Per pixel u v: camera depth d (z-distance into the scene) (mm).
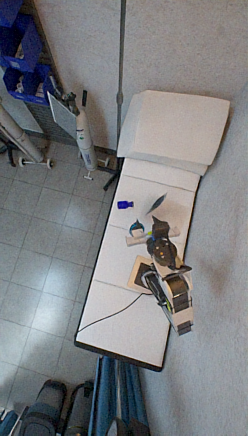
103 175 1902
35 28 836
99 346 939
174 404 753
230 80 865
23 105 1497
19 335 1656
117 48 858
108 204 1847
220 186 841
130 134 989
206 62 816
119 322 956
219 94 949
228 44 730
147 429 604
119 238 1032
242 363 483
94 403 1093
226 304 601
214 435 513
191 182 1062
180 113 891
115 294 981
